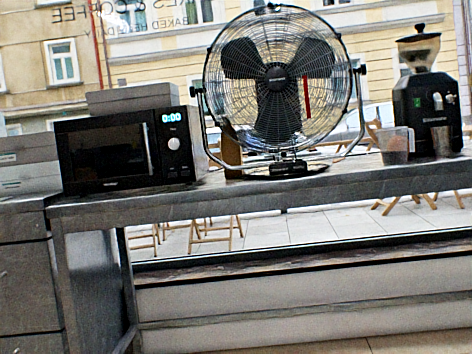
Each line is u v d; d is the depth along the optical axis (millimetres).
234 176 1903
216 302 2431
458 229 2541
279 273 2381
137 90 1812
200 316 2389
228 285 2421
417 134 1819
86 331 1937
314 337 2417
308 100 1727
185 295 2438
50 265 1715
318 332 2414
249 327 2432
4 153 1911
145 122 1746
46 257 1712
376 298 2384
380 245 2567
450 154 1742
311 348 2353
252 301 2420
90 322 1985
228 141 1900
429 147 1819
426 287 2365
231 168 1829
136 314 2385
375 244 2568
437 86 1800
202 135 1828
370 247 2563
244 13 1762
